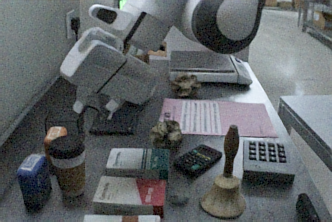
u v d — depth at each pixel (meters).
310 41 5.592
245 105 1.017
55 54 0.994
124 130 0.859
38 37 0.853
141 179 0.641
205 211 0.605
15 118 0.737
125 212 0.587
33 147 0.791
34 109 0.795
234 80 1.152
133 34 0.539
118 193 0.603
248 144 0.794
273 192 0.650
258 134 0.858
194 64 1.186
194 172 0.699
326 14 5.717
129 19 0.538
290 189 0.657
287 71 4.059
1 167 0.624
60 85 0.987
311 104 1.003
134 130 0.876
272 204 0.618
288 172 0.672
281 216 0.587
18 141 0.706
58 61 1.025
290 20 7.391
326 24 5.533
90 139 0.832
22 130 0.727
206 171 0.718
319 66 4.302
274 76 3.877
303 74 3.978
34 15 0.815
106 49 0.526
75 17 1.110
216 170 0.721
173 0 0.542
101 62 0.536
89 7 0.669
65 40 1.083
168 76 1.162
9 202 0.607
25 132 0.744
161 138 0.774
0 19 0.639
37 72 0.861
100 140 0.829
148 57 1.201
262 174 0.678
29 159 0.597
